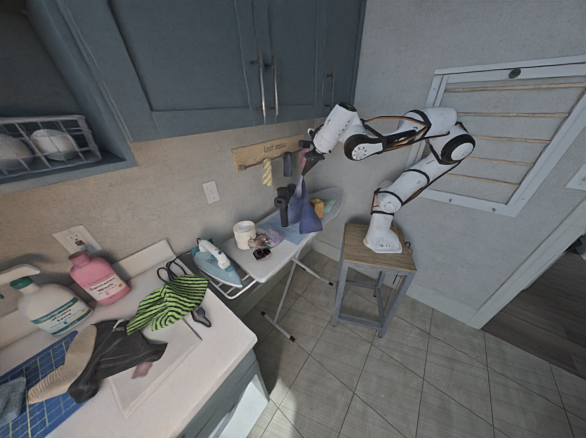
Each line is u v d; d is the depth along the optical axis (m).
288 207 0.919
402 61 0.996
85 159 0.469
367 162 1.355
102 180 0.617
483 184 1.017
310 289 1.727
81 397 0.440
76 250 0.617
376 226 1.017
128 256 0.736
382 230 1.014
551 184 0.869
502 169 0.946
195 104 0.492
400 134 0.625
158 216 0.788
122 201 0.676
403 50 0.974
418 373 1.178
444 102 0.967
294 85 0.754
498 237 1.080
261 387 0.859
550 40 0.711
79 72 0.356
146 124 0.419
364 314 1.513
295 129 1.316
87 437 0.396
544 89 0.767
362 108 1.217
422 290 1.535
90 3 0.312
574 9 0.657
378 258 1.018
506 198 0.985
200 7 0.436
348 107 0.622
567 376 1.147
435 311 1.521
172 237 0.863
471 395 1.085
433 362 1.226
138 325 0.571
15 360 0.521
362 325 1.328
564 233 0.903
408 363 1.224
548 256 0.976
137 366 0.500
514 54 0.774
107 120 0.401
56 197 0.550
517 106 0.829
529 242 1.007
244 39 0.532
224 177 0.982
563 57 0.687
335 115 0.637
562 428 0.967
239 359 0.533
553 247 0.949
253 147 1.051
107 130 0.433
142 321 0.584
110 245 0.689
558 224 0.912
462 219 1.150
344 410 1.044
